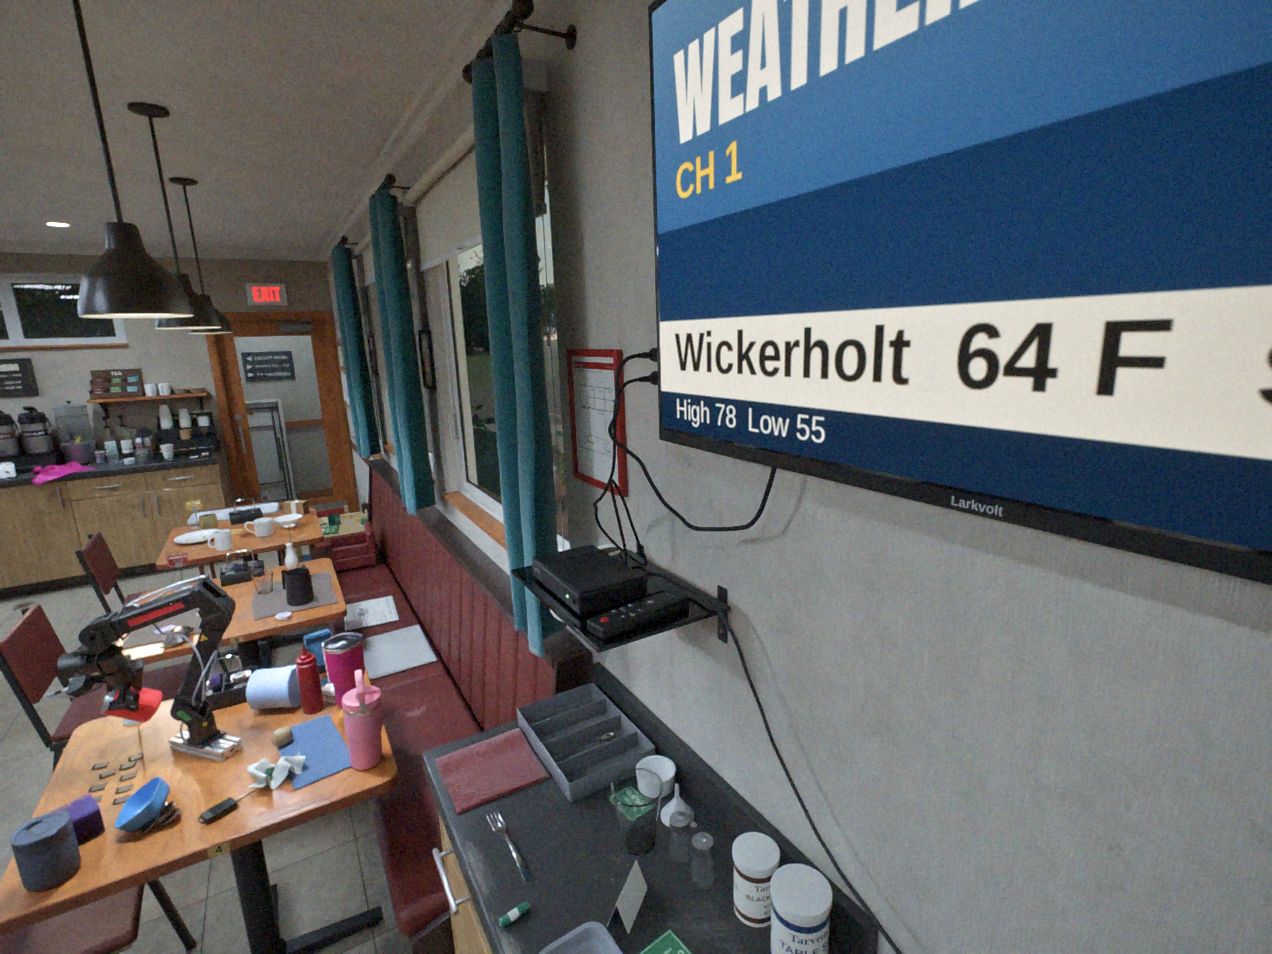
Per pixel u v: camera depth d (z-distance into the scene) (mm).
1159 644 534
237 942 1918
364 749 1545
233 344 5657
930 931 791
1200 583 504
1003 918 699
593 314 1350
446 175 2101
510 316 1344
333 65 1925
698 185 852
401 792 1898
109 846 1348
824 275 686
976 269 542
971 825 718
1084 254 470
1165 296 432
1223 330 408
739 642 1057
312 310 5870
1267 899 495
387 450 3972
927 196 571
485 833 1146
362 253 3840
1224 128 395
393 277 2498
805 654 920
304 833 2337
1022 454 530
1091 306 471
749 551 999
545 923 967
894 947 778
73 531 4748
